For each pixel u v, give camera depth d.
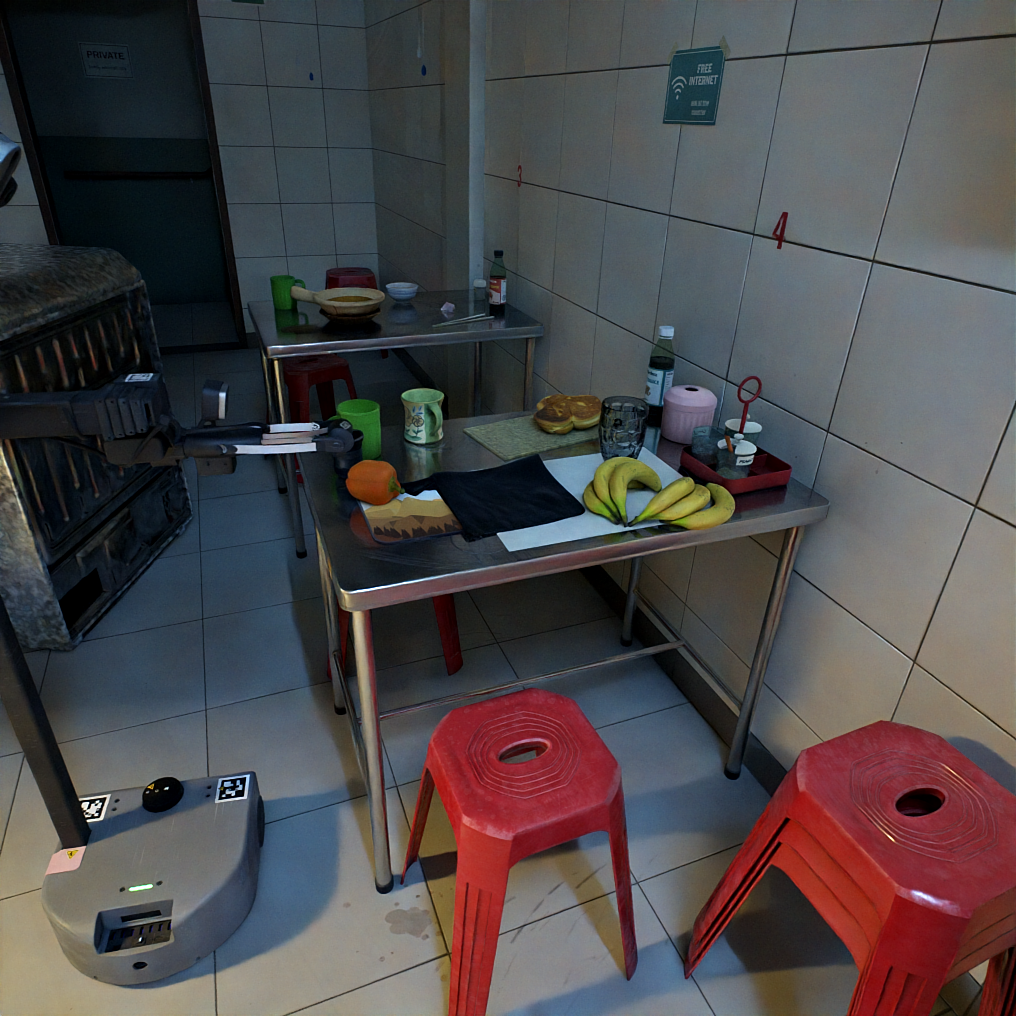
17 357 1.716
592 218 2.001
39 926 1.336
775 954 1.331
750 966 1.311
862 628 1.316
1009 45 0.934
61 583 1.931
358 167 4.341
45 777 1.213
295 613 2.190
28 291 1.773
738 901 1.144
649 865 1.482
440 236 3.325
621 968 1.301
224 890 1.255
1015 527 1.025
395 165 3.875
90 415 0.907
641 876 1.460
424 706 1.578
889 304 1.160
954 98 1.011
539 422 1.542
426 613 2.210
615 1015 1.232
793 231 1.325
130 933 1.224
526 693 1.278
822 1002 1.261
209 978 1.265
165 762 1.678
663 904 1.410
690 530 1.210
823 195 1.249
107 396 0.906
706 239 1.559
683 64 1.539
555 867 1.473
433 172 3.275
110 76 4.780
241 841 1.325
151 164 5.091
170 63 4.870
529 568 1.120
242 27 3.825
